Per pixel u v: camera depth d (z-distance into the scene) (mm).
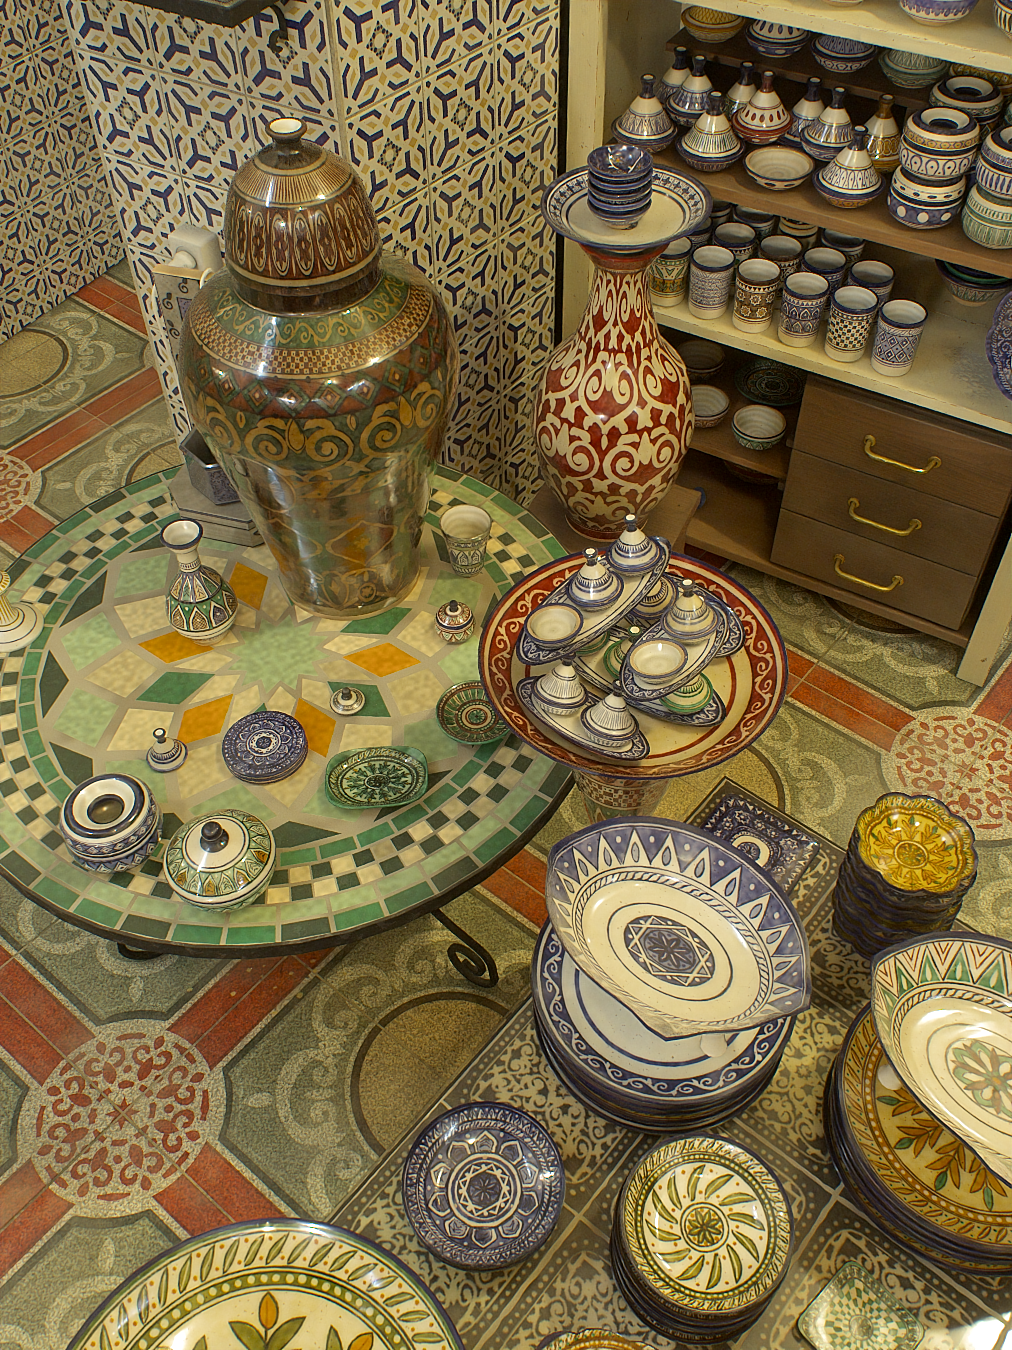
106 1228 1704
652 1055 1045
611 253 1808
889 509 2162
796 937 1008
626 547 1245
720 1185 965
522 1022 1148
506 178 1945
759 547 2421
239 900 1330
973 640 2253
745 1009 1011
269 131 1245
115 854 1363
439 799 1469
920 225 1809
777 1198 946
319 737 1530
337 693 1565
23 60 2799
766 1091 1104
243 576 1713
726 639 1298
